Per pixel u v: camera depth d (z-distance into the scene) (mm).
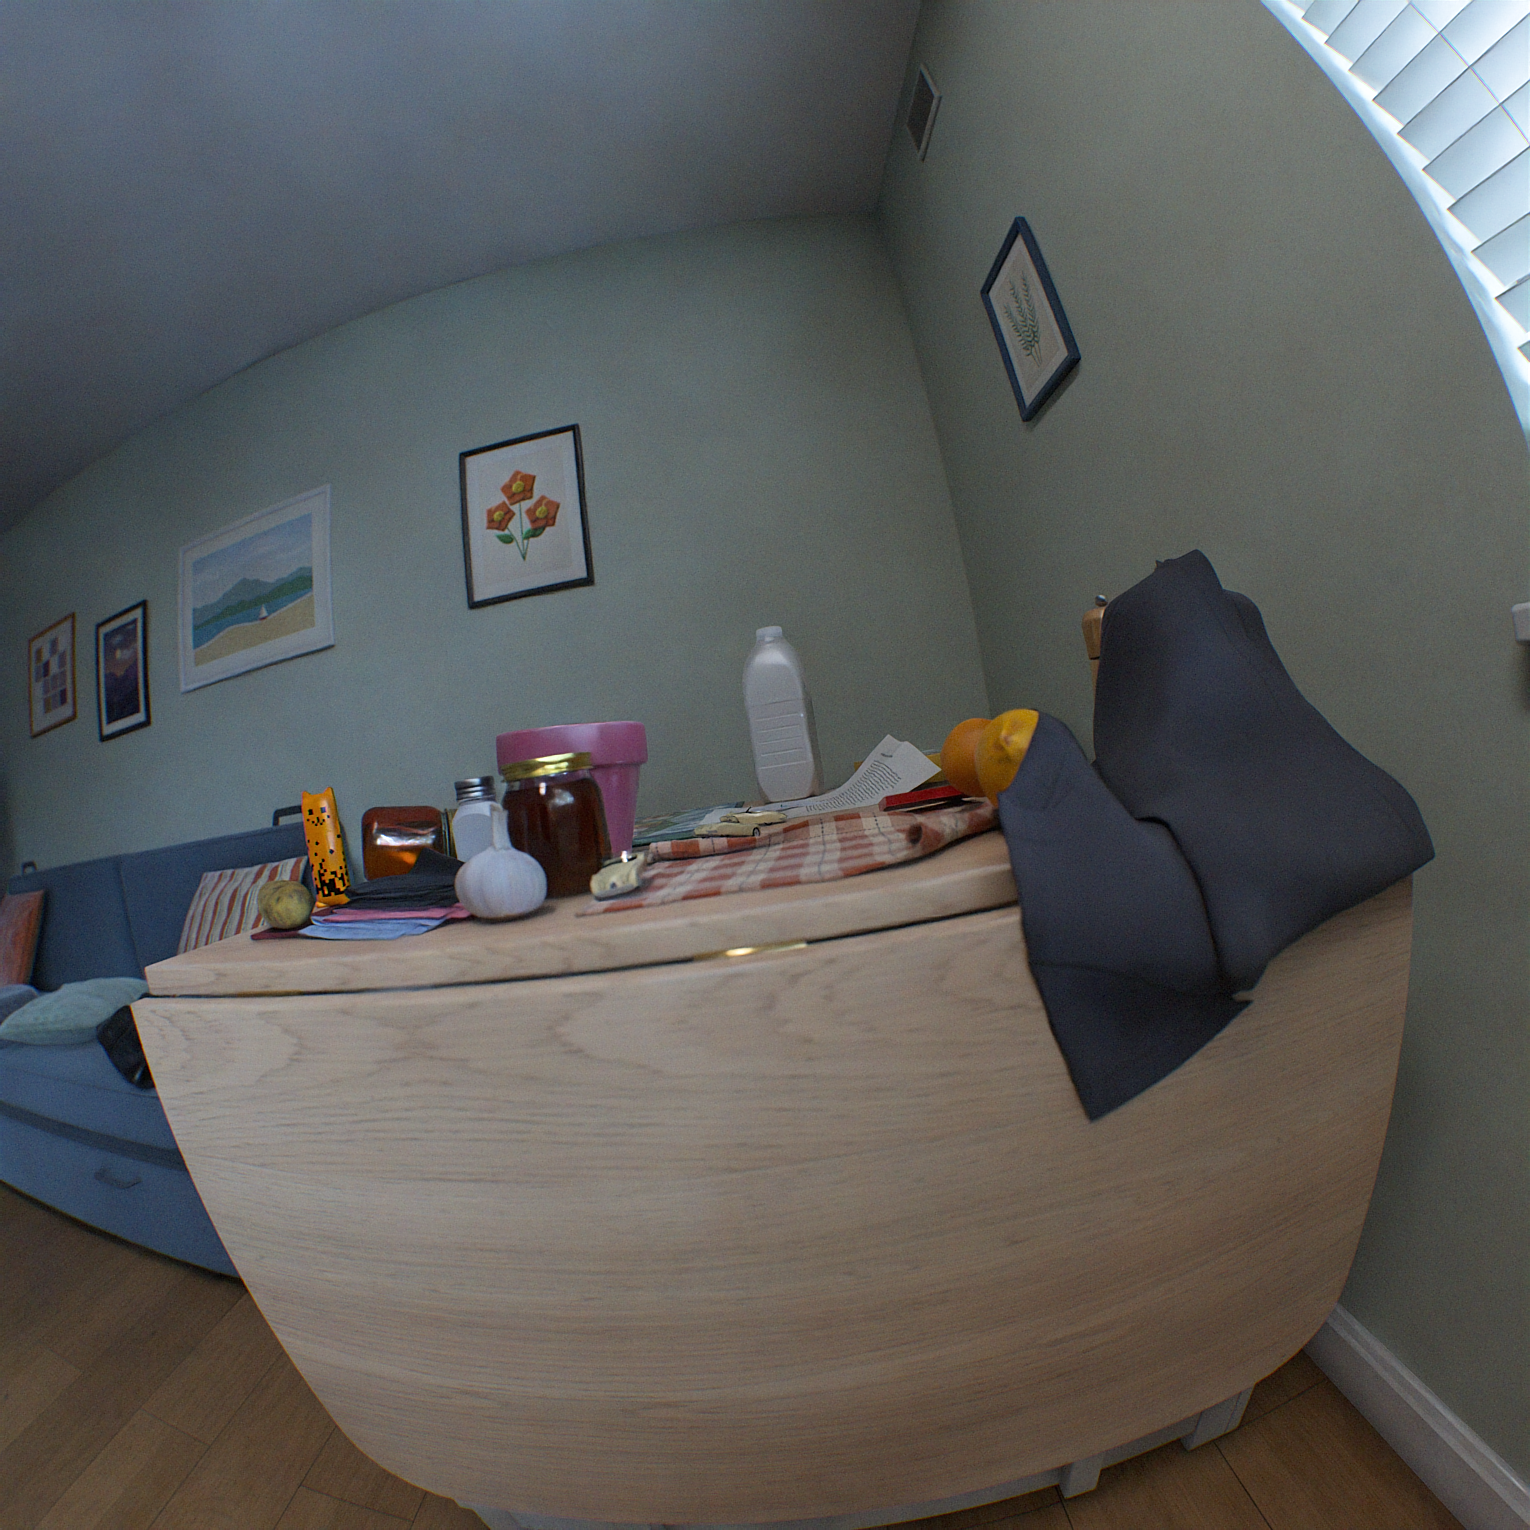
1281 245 416
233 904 1251
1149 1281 350
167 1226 742
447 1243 335
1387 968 349
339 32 583
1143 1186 346
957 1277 344
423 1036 331
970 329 1252
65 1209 733
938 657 1672
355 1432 338
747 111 1171
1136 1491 395
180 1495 266
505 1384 339
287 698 1622
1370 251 317
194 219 878
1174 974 322
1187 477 714
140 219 759
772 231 1624
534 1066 333
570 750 553
